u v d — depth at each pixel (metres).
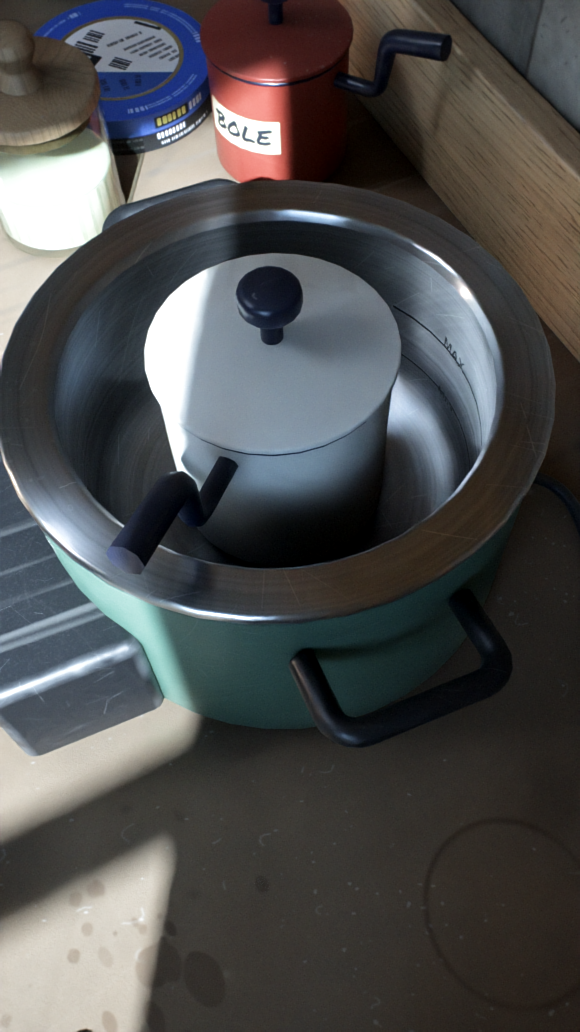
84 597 0.346
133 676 0.353
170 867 0.372
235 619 0.287
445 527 0.300
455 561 0.294
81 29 0.611
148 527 0.257
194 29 0.609
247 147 0.539
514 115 0.462
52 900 0.367
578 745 0.392
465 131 0.507
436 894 0.365
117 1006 0.349
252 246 0.389
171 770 0.391
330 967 0.353
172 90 0.579
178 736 0.398
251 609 0.287
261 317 0.297
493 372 0.339
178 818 0.381
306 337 0.320
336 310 0.327
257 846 0.375
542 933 0.357
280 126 0.523
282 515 0.341
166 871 0.371
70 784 0.390
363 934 0.358
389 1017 0.345
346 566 0.293
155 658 0.349
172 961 0.355
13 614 0.343
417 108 0.543
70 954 0.358
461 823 0.377
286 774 0.389
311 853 0.373
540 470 0.462
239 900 0.365
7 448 0.320
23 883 0.371
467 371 0.374
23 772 0.393
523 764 0.389
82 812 0.384
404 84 0.546
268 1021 0.345
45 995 0.351
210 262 0.391
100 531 0.302
